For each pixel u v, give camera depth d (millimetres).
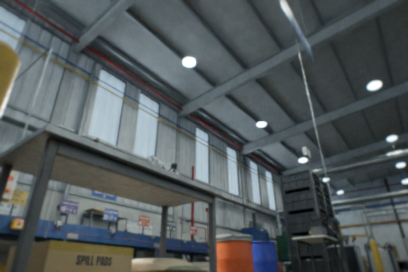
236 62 10940
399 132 17149
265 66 10550
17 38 7481
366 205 24245
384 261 10081
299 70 11603
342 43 10472
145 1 8435
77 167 1712
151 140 10932
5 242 3479
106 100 9677
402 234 21952
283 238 16158
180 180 1964
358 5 9087
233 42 10057
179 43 9921
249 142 16880
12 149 1491
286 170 20694
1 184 1600
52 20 8715
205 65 10962
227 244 2745
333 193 26249
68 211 4450
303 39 5885
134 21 8773
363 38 10331
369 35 10226
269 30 9495
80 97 8755
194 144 13113
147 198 2383
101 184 2021
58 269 1257
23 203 3967
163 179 1896
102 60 9922
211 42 9985
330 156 19033
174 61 10659
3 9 7661
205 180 13136
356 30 9981
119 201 8810
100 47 9827
